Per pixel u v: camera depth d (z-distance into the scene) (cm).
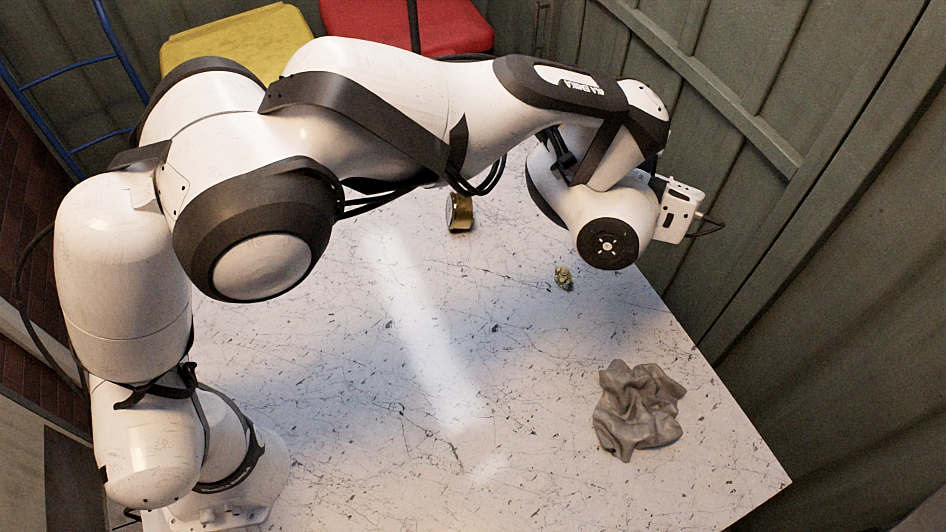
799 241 85.6
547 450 84.3
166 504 49.3
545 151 60.7
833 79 71.3
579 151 57.7
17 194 163.7
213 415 61.7
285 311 99.6
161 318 40.7
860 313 81.4
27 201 169.4
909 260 68.9
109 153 193.2
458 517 78.5
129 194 35.9
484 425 86.8
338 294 101.7
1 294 139.7
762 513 128.2
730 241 106.7
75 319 37.9
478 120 42.9
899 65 58.5
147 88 183.0
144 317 39.1
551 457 83.6
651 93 56.0
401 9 160.2
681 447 83.9
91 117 179.5
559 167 59.3
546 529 77.3
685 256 123.8
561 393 89.9
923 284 69.7
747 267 100.5
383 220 112.2
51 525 125.4
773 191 90.8
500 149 46.1
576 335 96.2
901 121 61.0
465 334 96.6
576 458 83.4
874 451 87.2
